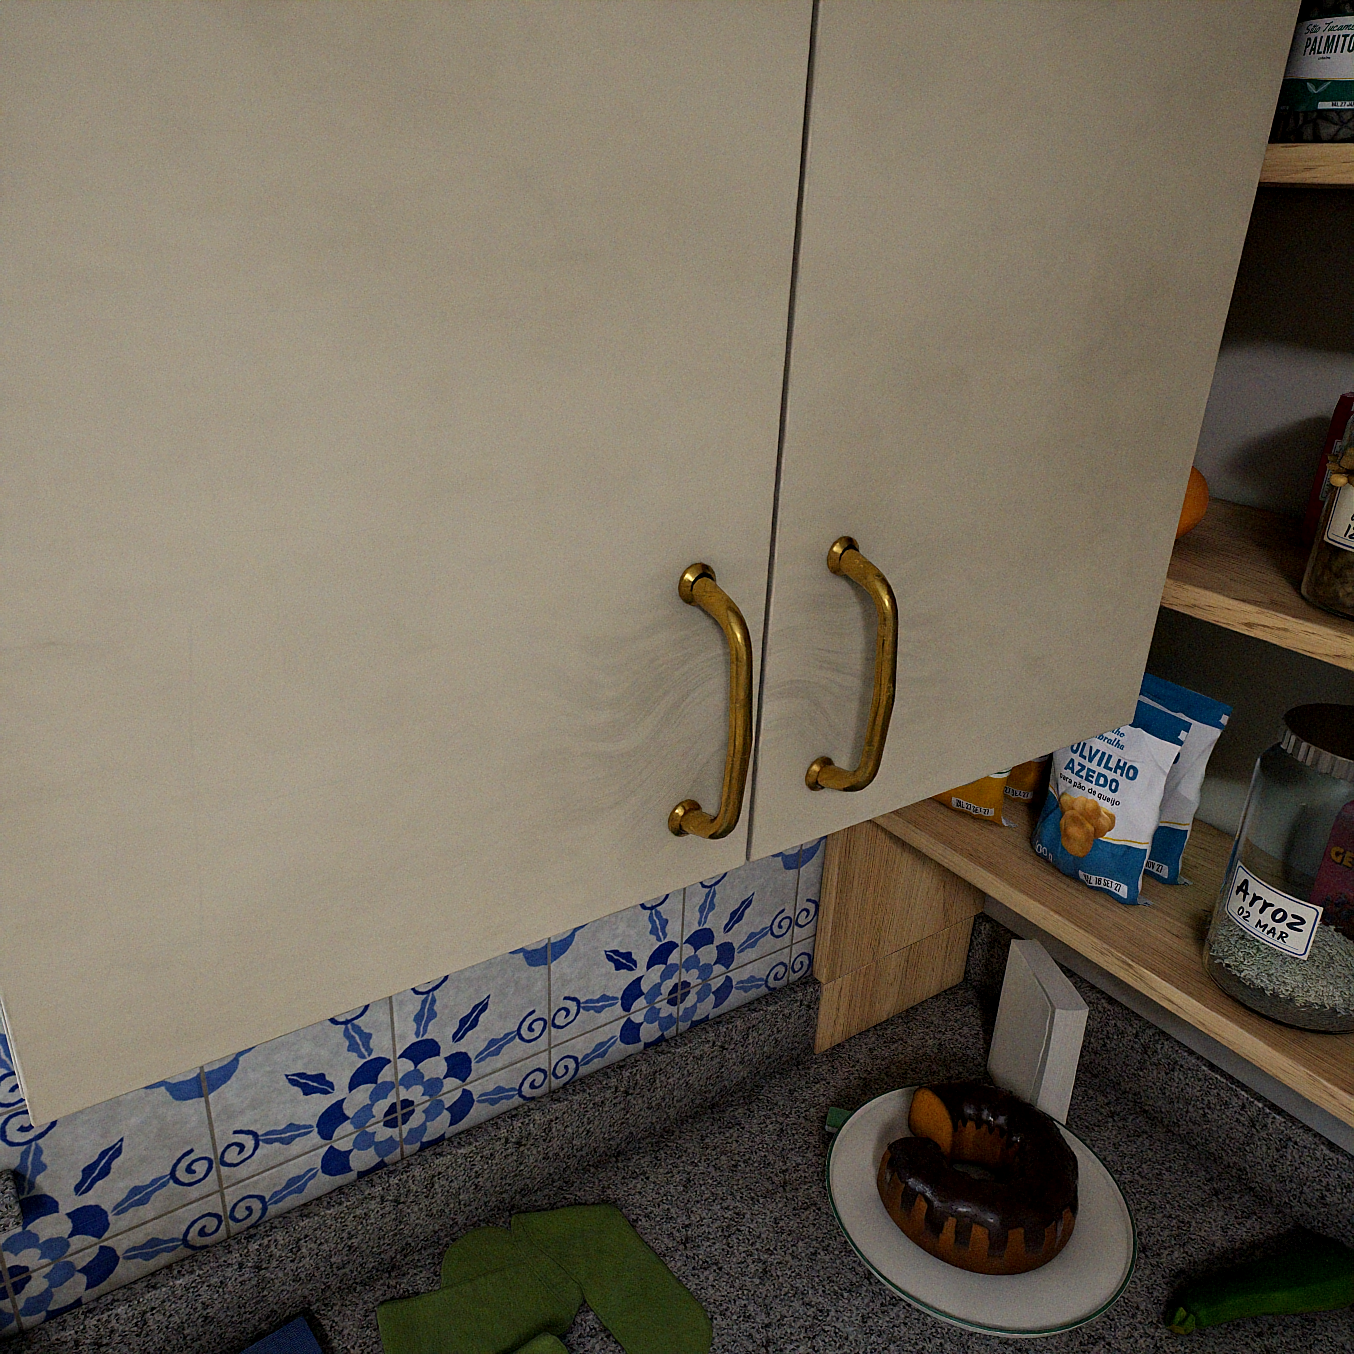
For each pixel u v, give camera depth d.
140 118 0.341
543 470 0.463
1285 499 0.981
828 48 0.469
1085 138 0.573
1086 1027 1.268
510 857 0.526
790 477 0.541
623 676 0.526
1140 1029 1.208
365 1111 0.966
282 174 0.368
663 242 0.457
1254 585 0.798
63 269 0.344
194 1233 0.909
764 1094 1.227
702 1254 1.043
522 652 0.489
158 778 0.417
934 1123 1.047
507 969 1.001
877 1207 1.001
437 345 0.418
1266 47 0.628
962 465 0.609
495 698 0.490
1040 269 0.589
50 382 0.352
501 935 0.541
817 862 1.201
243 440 0.391
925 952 1.339
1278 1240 1.083
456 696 0.478
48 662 0.381
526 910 0.544
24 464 0.356
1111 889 0.978
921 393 0.571
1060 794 0.997
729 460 0.516
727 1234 1.064
